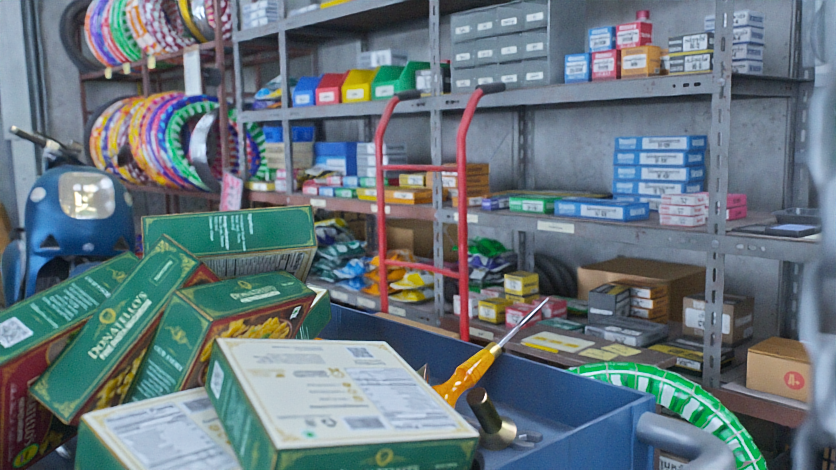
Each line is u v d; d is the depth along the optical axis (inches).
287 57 113.91
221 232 21.47
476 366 23.42
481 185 100.40
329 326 32.55
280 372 17.21
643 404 19.78
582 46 78.09
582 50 78.15
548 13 74.03
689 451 18.47
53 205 107.69
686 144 74.57
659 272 97.52
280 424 14.90
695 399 54.92
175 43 141.48
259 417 14.98
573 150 118.23
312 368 17.87
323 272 113.23
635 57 66.80
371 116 125.35
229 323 18.46
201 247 21.15
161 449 15.79
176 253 18.78
